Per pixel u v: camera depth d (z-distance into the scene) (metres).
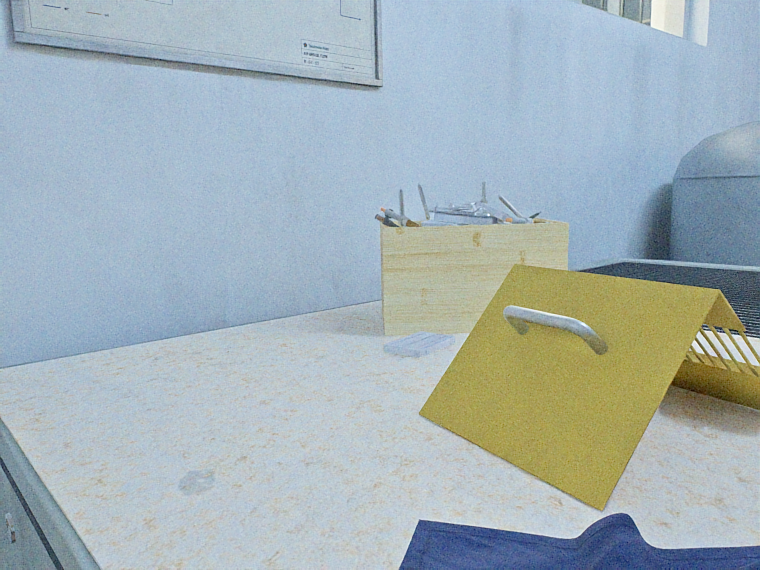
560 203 1.592
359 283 1.168
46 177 0.798
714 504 0.373
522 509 0.373
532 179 1.501
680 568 0.310
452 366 0.542
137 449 0.478
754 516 0.358
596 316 0.464
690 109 2.048
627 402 0.400
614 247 1.802
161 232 0.905
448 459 0.445
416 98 1.218
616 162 1.761
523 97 1.445
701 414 0.519
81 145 0.822
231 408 0.564
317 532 0.354
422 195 0.973
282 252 1.047
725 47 2.186
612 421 0.399
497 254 0.817
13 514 0.525
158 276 0.909
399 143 1.200
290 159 1.039
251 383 0.638
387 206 1.196
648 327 0.425
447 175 1.299
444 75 1.263
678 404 0.544
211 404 0.576
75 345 0.842
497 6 1.351
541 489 0.397
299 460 0.450
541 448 0.424
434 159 1.269
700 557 0.318
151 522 0.369
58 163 0.806
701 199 1.648
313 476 0.424
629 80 1.763
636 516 0.362
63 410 0.571
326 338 0.827
